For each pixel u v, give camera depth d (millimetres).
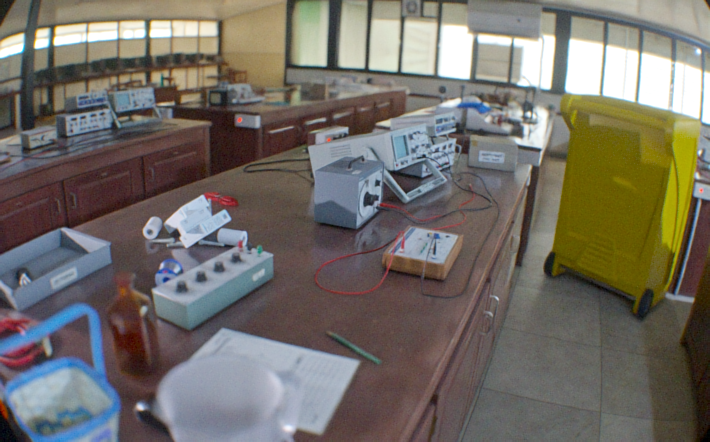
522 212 2540
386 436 728
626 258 2807
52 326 537
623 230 2819
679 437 1692
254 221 1596
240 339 955
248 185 1982
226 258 1159
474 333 1400
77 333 905
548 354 2464
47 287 1021
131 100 3279
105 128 3004
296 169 2262
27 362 772
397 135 1874
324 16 9637
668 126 2308
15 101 8340
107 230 1444
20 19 7371
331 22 8407
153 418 683
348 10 10542
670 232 2778
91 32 15609
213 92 4387
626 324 2745
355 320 1059
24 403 560
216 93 4376
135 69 11924
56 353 825
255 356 905
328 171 1539
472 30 7341
